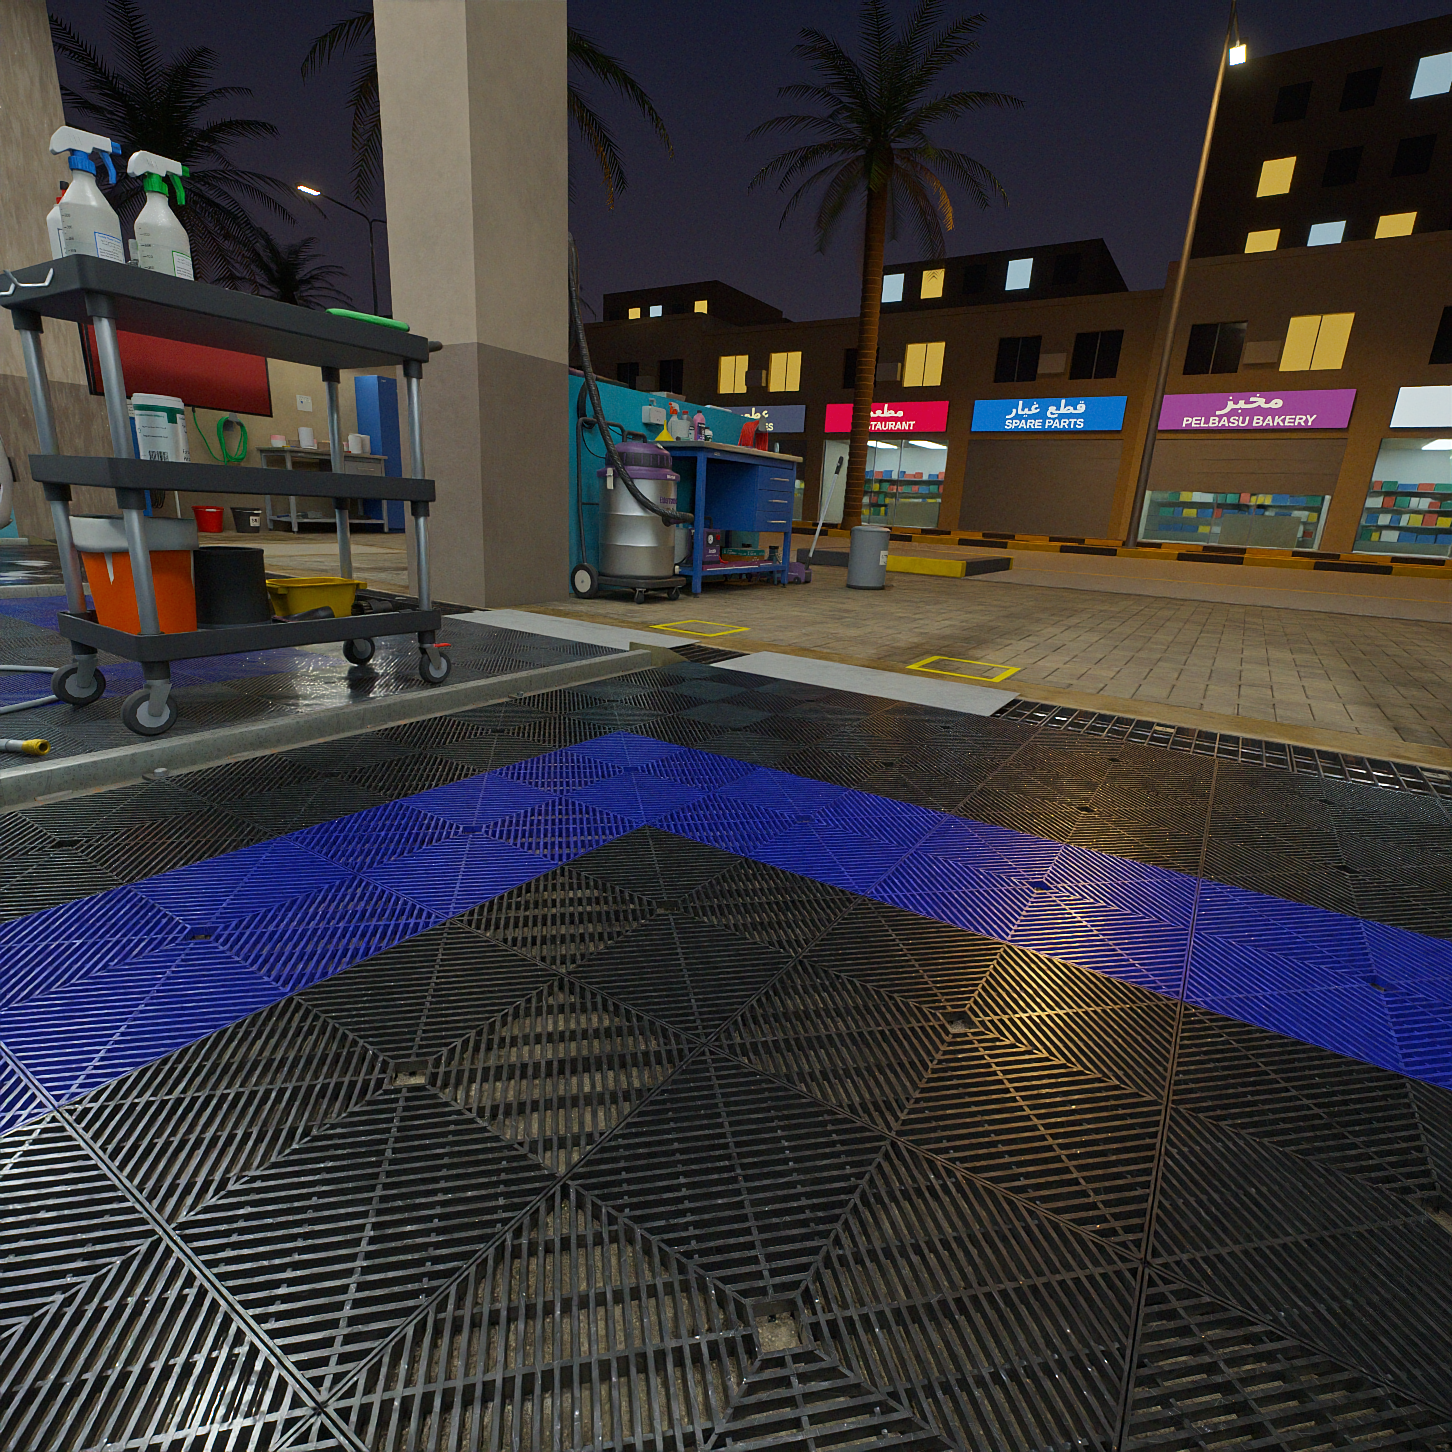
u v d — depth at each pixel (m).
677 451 4.604
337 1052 0.761
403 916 0.998
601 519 4.289
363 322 1.814
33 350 1.636
